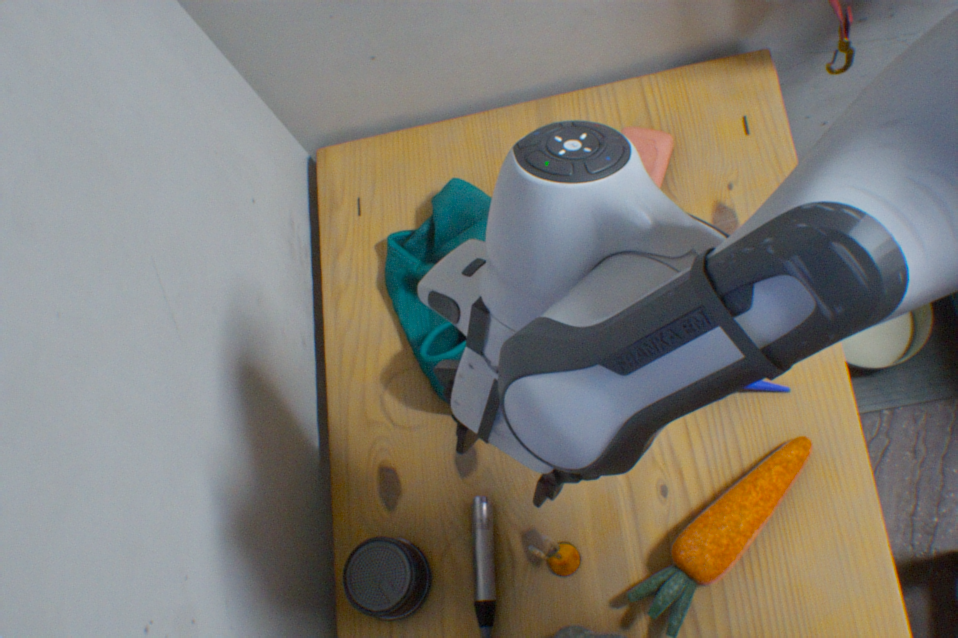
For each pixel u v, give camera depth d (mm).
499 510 1060
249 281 1062
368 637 1053
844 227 406
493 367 729
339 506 1109
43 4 782
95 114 826
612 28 1119
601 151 589
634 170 589
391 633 1048
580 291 577
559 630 974
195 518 866
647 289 566
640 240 586
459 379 782
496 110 1222
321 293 1266
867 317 418
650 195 590
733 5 1100
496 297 667
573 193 577
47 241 732
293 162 1253
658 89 1173
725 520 950
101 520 735
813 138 1392
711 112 1145
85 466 728
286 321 1140
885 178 403
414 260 1173
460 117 1232
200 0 1015
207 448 909
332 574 1138
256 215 1111
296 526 1066
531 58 1158
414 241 1172
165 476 831
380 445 1119
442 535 1067
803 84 1261
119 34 889
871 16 1141
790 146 1107
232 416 968
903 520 1534
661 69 1202
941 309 1615
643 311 482
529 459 783
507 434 781
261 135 1167
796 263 419
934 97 391
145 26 938
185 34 1019
